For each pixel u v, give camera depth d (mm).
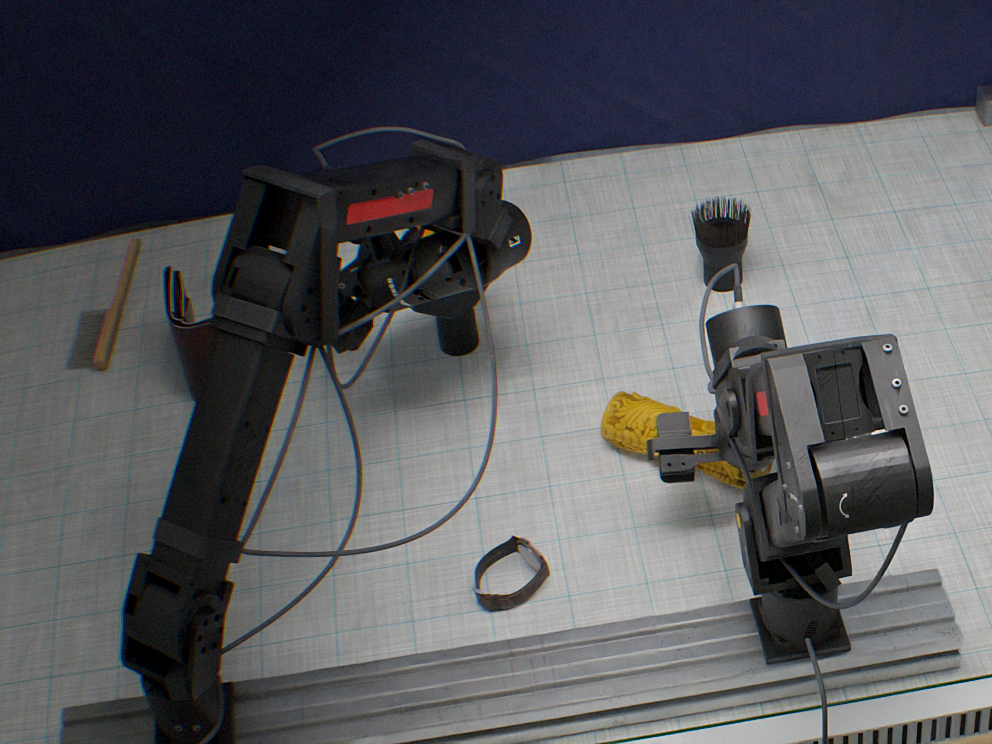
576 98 1982
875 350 1166
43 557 1539
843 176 2017
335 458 1655
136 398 1703
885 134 2083
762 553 1380
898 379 1159
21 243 1873
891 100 2094
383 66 1869
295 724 1379
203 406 1292
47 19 1690
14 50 1697
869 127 2092
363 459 1656
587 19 1914
